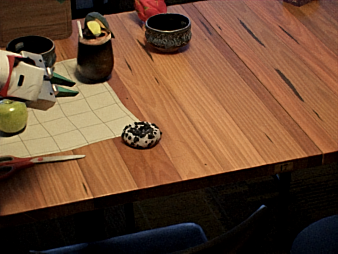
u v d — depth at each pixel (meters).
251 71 2.444
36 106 1.889
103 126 2.220
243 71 2.442
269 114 2.257
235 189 3.305
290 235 3.084
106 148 2.140
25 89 1.812
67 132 2.199
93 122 2.235
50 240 3.078
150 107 2.292
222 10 2.759
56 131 2.203
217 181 2.060
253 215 1.912
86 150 2.134
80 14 4.543
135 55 2.525
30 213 1.951
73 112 2.276
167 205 3.230
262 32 2.632
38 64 1.923
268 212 1.938
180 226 2.357
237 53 2.527
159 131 2.161
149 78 2.416
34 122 2.239
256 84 2.382
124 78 2.418
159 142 2.158
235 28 2.656
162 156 2.109
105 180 2.033
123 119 2.245
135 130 2.144
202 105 2.297
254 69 2.450
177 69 2.456
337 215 3.137
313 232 3.057
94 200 1.984
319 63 2.473
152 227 3.128
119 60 2.502
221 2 2.806
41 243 3.065
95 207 1.994
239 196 3.270
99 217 2.502
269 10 2.754
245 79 2.405
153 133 2.136
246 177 2.079
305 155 2.105
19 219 1.950
